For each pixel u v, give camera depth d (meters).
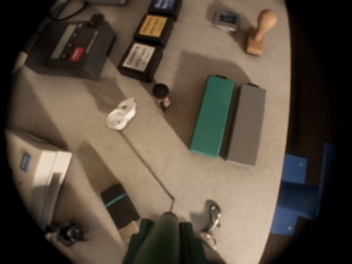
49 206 0.210
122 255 0.199
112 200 0.196
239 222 0.202
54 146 0.236
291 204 0.574
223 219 0.205
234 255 0.191
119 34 0.299
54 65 0.239
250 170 0.219
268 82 0.253
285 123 0.234
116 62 0.281
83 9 0.326
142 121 0.248
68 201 0.222
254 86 0.232
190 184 0.220
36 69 0.265
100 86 0.270
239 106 0.224
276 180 0.213
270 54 0.267
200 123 0.221
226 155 0.211
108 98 0.263
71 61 0.235
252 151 0.207
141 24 0.271
